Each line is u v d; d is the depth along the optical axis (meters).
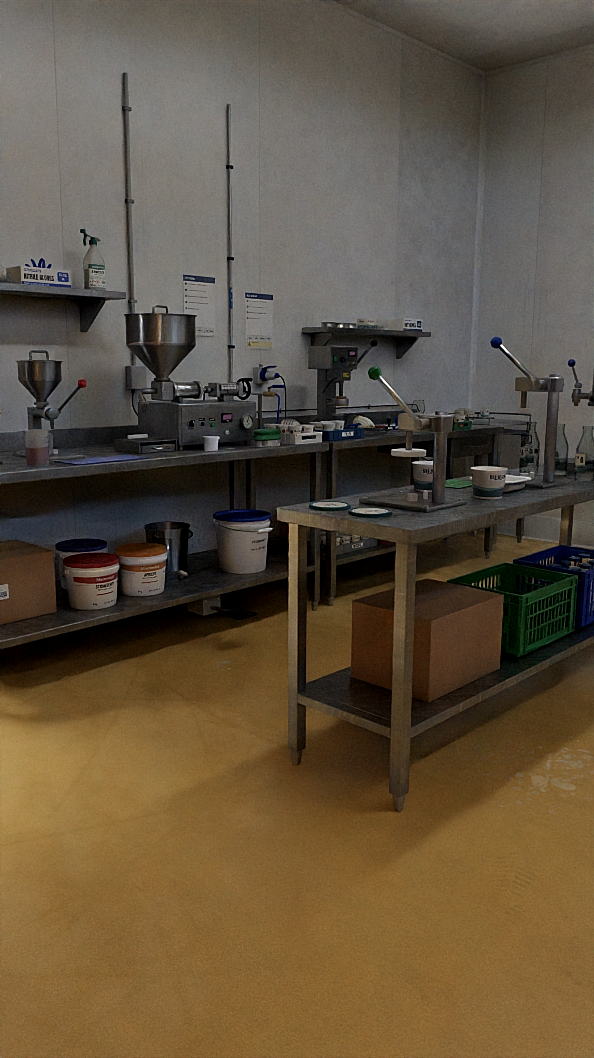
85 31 3.653
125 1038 1.530
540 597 2.883
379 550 4.501
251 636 3.802
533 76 5.571
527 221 5.733
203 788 2.435
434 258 5.673
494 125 5.809
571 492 2.759
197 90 4.113
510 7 4.755
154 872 2.031
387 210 5.258
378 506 2.465
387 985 1.664
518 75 5.642
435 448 2.427
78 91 3.667
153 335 3.521
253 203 4.466
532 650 2.878
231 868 2.049
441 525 2.211
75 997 1.629
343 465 5.279
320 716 2.939
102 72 3.737
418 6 4.748
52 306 3.713
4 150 3.467
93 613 3.315
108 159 3.815
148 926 1.836
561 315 5.652
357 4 4.726
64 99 3.625
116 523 4.109
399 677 2.234
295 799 2.376
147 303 4.069
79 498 3.941
